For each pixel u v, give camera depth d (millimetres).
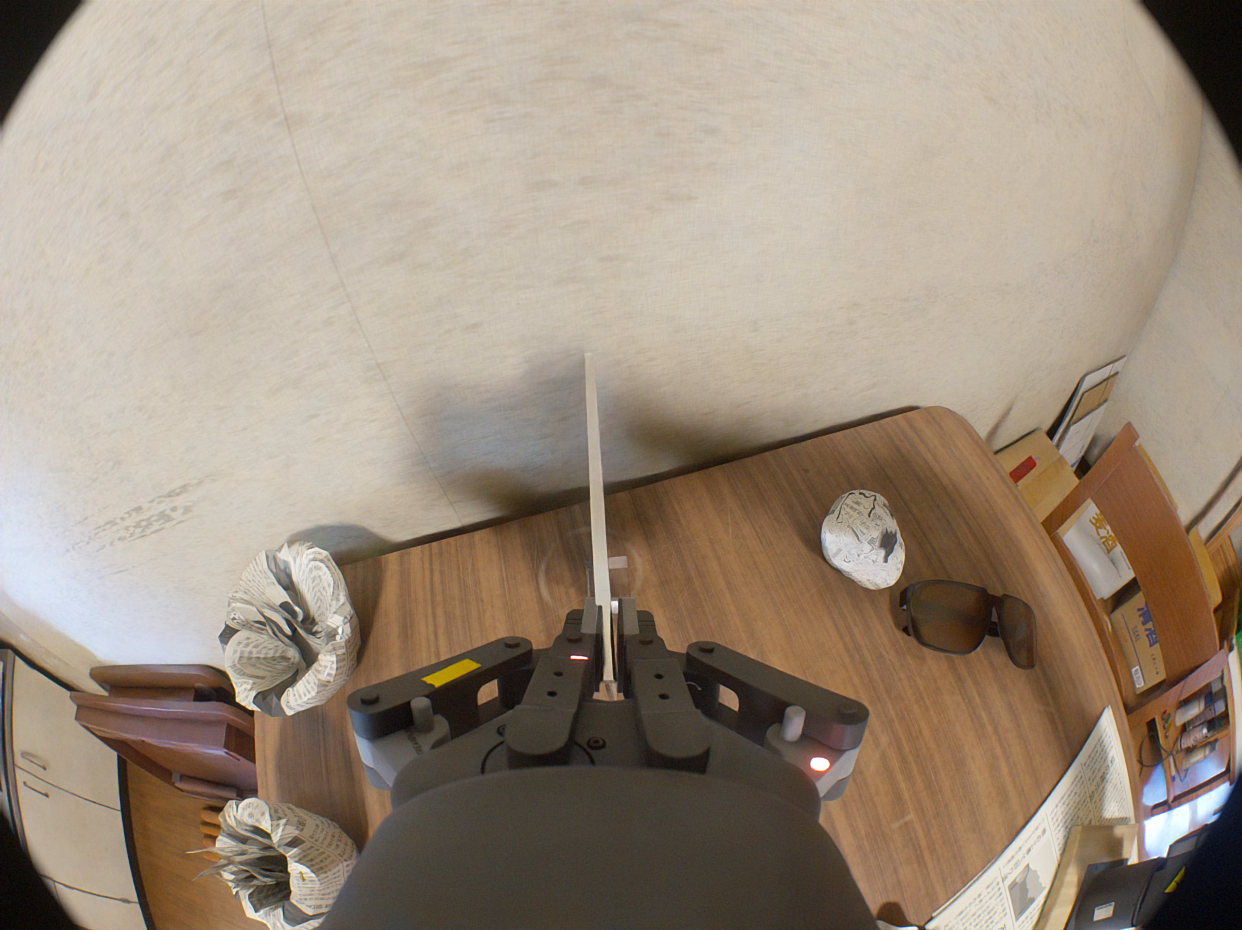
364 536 344
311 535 322
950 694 227
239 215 136
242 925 379
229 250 145
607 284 241
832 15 129
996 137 186
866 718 78
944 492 333
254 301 172
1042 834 126
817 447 372
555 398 296
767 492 346
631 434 346
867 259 269
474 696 102
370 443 273
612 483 387
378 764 76
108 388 147
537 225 202
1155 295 517
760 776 67
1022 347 435
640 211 211
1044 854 113
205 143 99
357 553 359
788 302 285
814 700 89
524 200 190
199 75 72
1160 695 156
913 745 211
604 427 331
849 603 282
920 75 154
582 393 299
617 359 286
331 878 132
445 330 232
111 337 130
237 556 309
